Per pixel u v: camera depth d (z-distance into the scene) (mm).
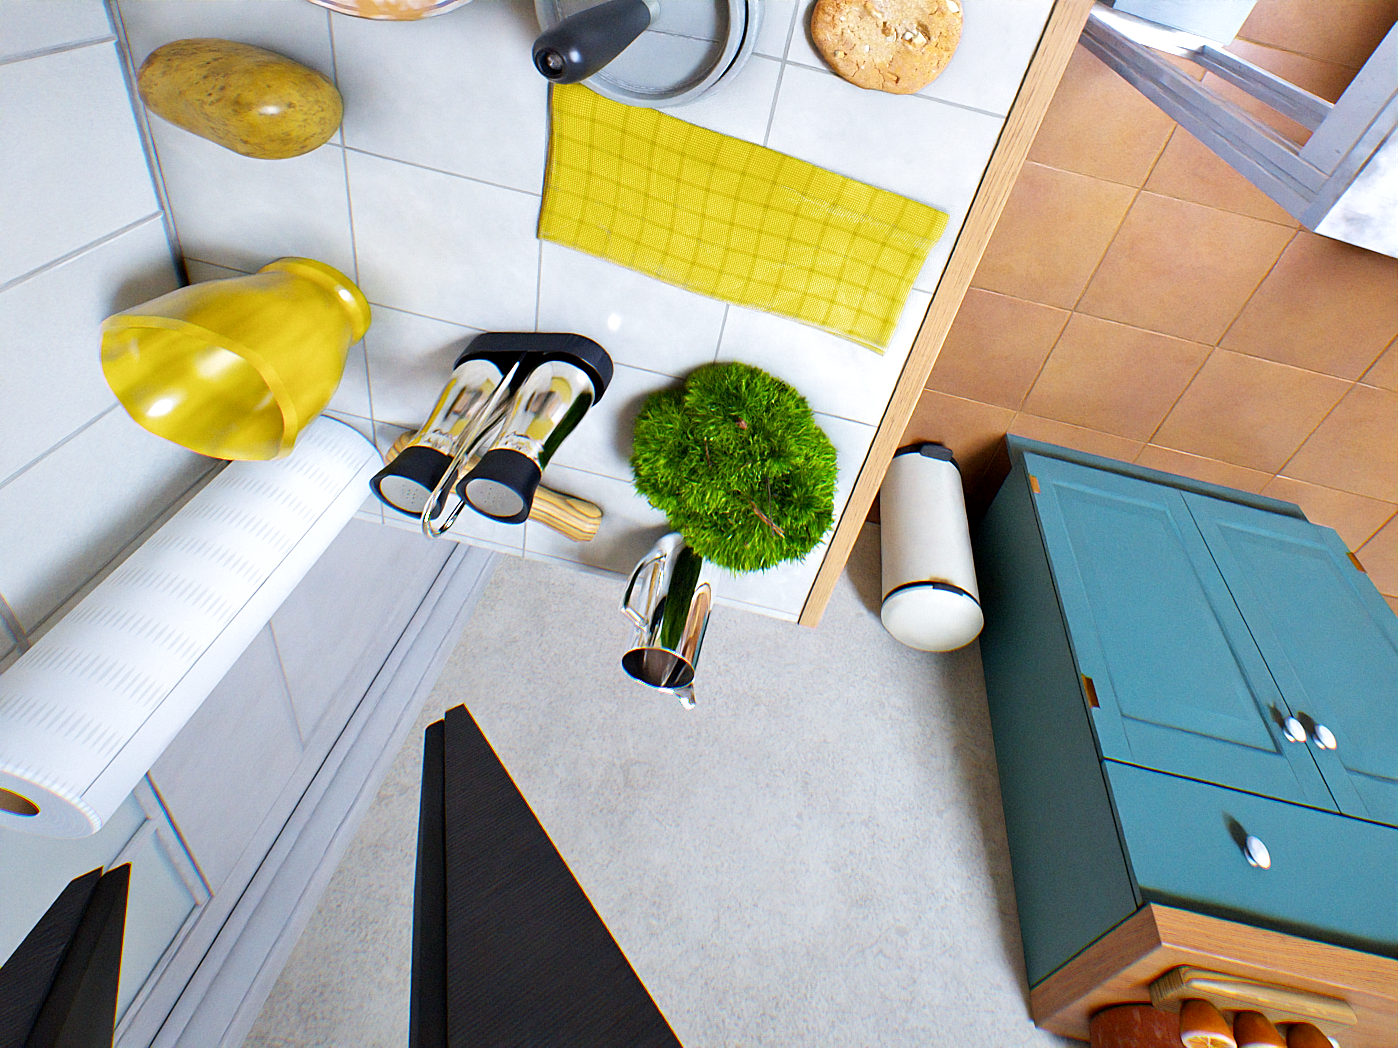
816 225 401
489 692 1264
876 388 460
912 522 1554
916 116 366
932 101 361
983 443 1733
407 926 989
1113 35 796
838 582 1618
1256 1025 846
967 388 1653
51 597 440
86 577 462
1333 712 1192
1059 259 1457
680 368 470
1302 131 1275
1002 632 1459
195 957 839
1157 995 888
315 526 481
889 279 412
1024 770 1242
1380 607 1423
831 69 359
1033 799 1191
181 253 467
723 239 413
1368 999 857
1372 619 1398
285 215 442
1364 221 416
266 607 443
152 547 425
